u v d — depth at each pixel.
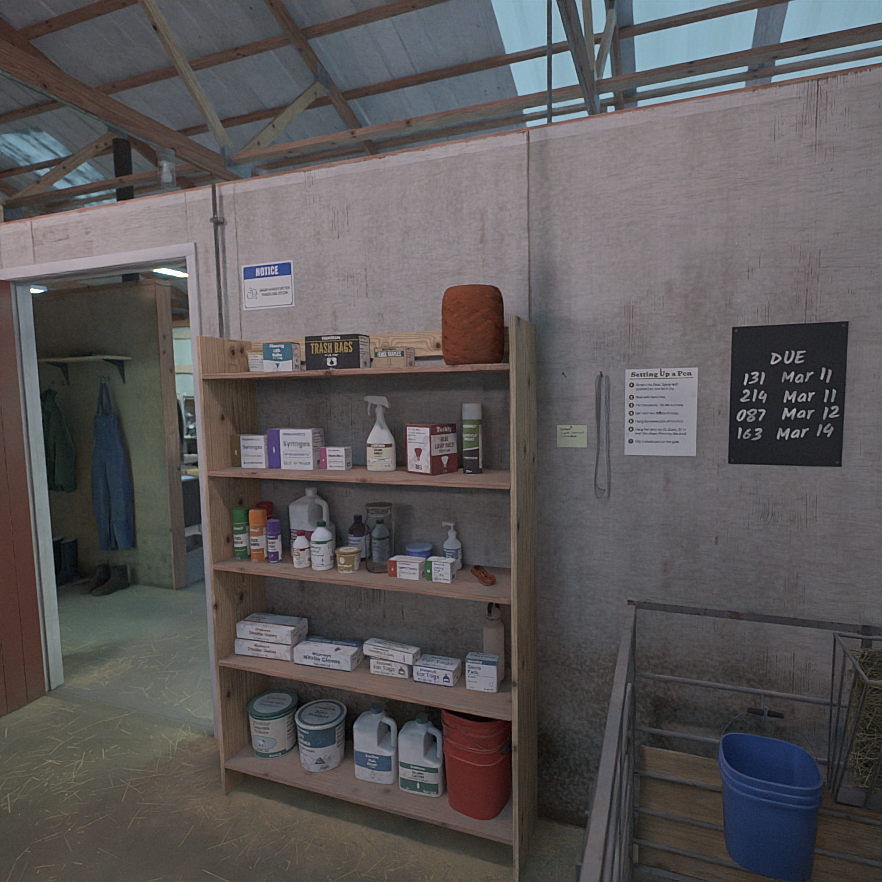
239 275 2.376
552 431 1.977
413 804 2.014
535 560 2.011
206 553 2.564
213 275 2.423
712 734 1.884
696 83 4.801
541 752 2.102
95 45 5.052
